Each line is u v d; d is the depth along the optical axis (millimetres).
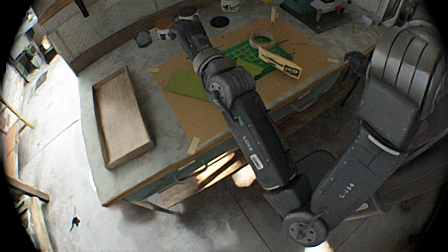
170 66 720
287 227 342
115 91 675
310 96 781
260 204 1284
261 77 673
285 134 1293
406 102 155
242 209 1276
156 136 591
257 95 370
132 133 590
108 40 756
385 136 184
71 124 1658
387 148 191
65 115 1719
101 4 622
